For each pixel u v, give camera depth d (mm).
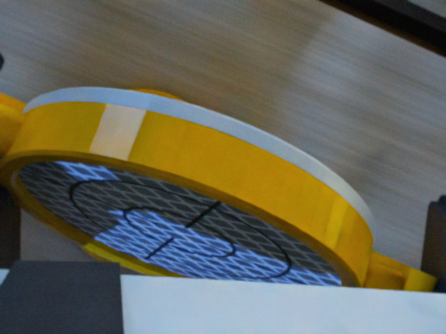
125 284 93
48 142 127
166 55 255
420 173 272
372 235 141
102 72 252
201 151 120
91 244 173
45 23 248
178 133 121
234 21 259
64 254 253
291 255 141
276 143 124
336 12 265
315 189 126
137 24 253
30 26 248
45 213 163
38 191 154
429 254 161
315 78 264
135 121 122
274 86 262
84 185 142
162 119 122
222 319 81
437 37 285
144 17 254
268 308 86
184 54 256
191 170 119
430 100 272
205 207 132
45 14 248
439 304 94
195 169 119
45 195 155
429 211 163
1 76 247
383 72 268
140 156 120
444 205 159
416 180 272
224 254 154
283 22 262
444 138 273
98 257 251
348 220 131
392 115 270
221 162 120
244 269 159
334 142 266
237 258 153
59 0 249
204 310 84
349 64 266
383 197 270
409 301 94
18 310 75
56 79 250
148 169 119
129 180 132
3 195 149
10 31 247
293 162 124
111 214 153
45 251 252
